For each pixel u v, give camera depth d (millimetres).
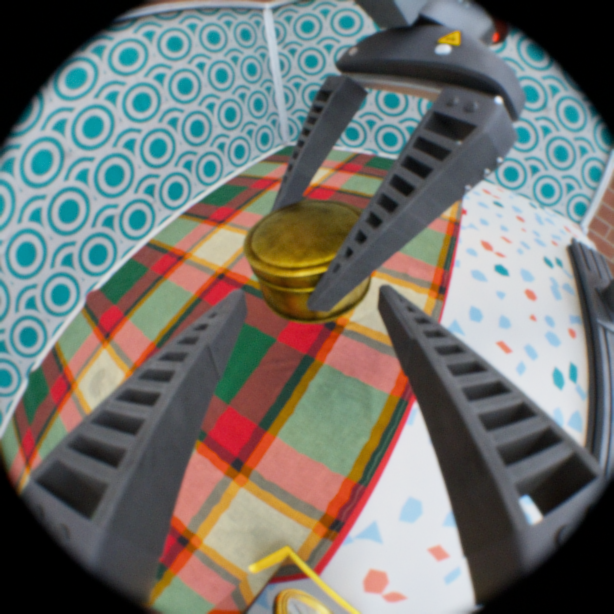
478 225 444
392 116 580
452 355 57
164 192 523
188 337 71
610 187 378
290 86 635
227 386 293
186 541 177
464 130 61
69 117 233
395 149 659
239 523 195
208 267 428
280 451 243
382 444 237
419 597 122
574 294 315
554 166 396
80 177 322
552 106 285
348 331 325
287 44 507
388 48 70
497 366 269
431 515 182
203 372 65
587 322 262
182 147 505
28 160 201
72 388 296
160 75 343
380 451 233
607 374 182
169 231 527
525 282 345
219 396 286
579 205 407
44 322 343
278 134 773
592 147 271
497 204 496
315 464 232
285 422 262
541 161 415
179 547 171
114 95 288
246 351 321
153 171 470
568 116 270
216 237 482
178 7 229
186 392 54
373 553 166
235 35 411
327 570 159
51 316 358
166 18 242
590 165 308
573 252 356
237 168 695
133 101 333
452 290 350
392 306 86
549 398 226
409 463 221
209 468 233
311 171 144
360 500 204
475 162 60
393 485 210
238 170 700
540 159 414
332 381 287
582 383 221
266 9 396
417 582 135
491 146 54
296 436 252
